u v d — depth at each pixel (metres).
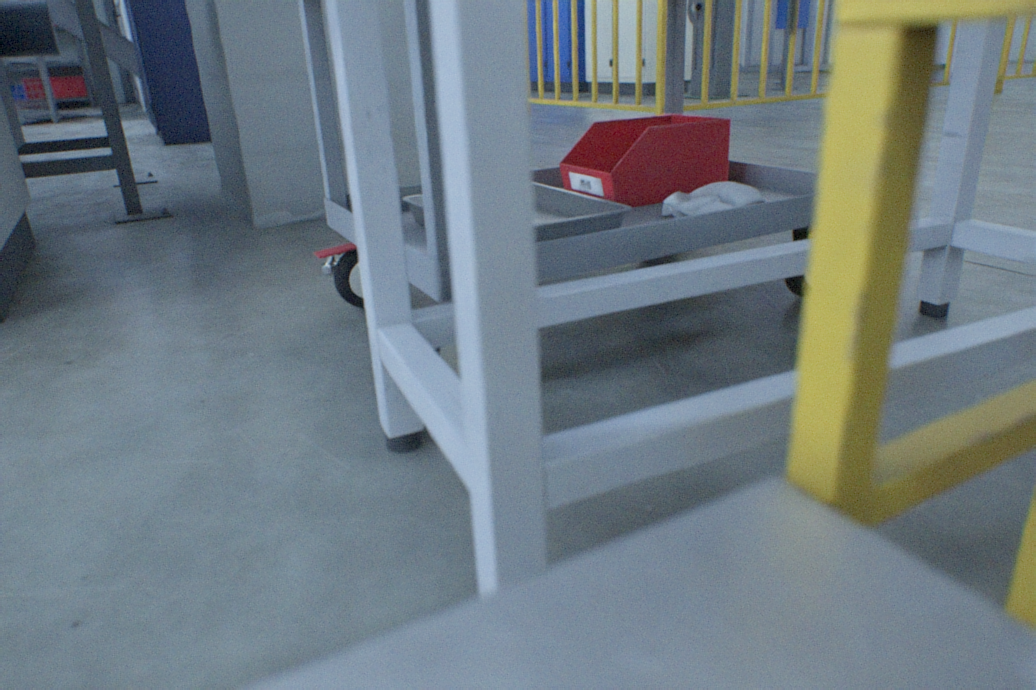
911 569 0.242
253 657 0.480
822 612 0.226
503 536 0.435
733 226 0.915
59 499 0.669
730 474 0.658
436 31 0.353
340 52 0.578
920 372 0.551
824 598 0.231
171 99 3.700
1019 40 8.354
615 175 1.098
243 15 1.590
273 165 1.716
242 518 0.629
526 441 0.419
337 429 0.774
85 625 0.514
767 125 3.331
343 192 1.097
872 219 0.241
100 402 0.863
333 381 0.890
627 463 0.459
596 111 4.475
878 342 0.263
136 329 1.101
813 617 0.224
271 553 0.582
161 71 3.641
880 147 0.232
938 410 0.750
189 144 3.748
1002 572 0.521
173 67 3.661
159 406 0.846
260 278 1.333
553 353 0.941
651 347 0.944
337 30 0.572
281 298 1.214
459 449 0.470
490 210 0.364
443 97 0.362
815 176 1.123
